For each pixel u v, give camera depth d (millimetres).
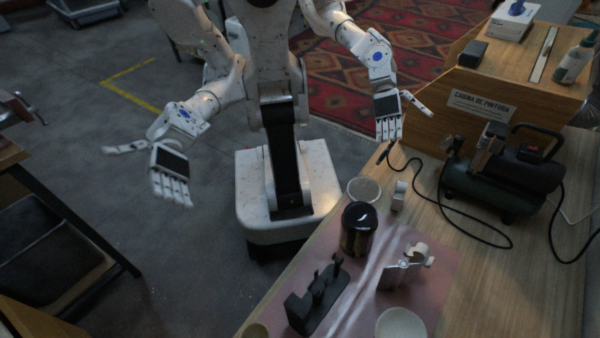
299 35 3439
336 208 927
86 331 1340
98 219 1820
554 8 1525
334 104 2548
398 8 3925
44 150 2232
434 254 819
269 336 639
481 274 782
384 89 898
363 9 3922
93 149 2232
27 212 1330
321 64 2998
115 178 2038
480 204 928
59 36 3497
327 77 2831
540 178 751
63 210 1118
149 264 1622
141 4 4157
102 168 2102
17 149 920
